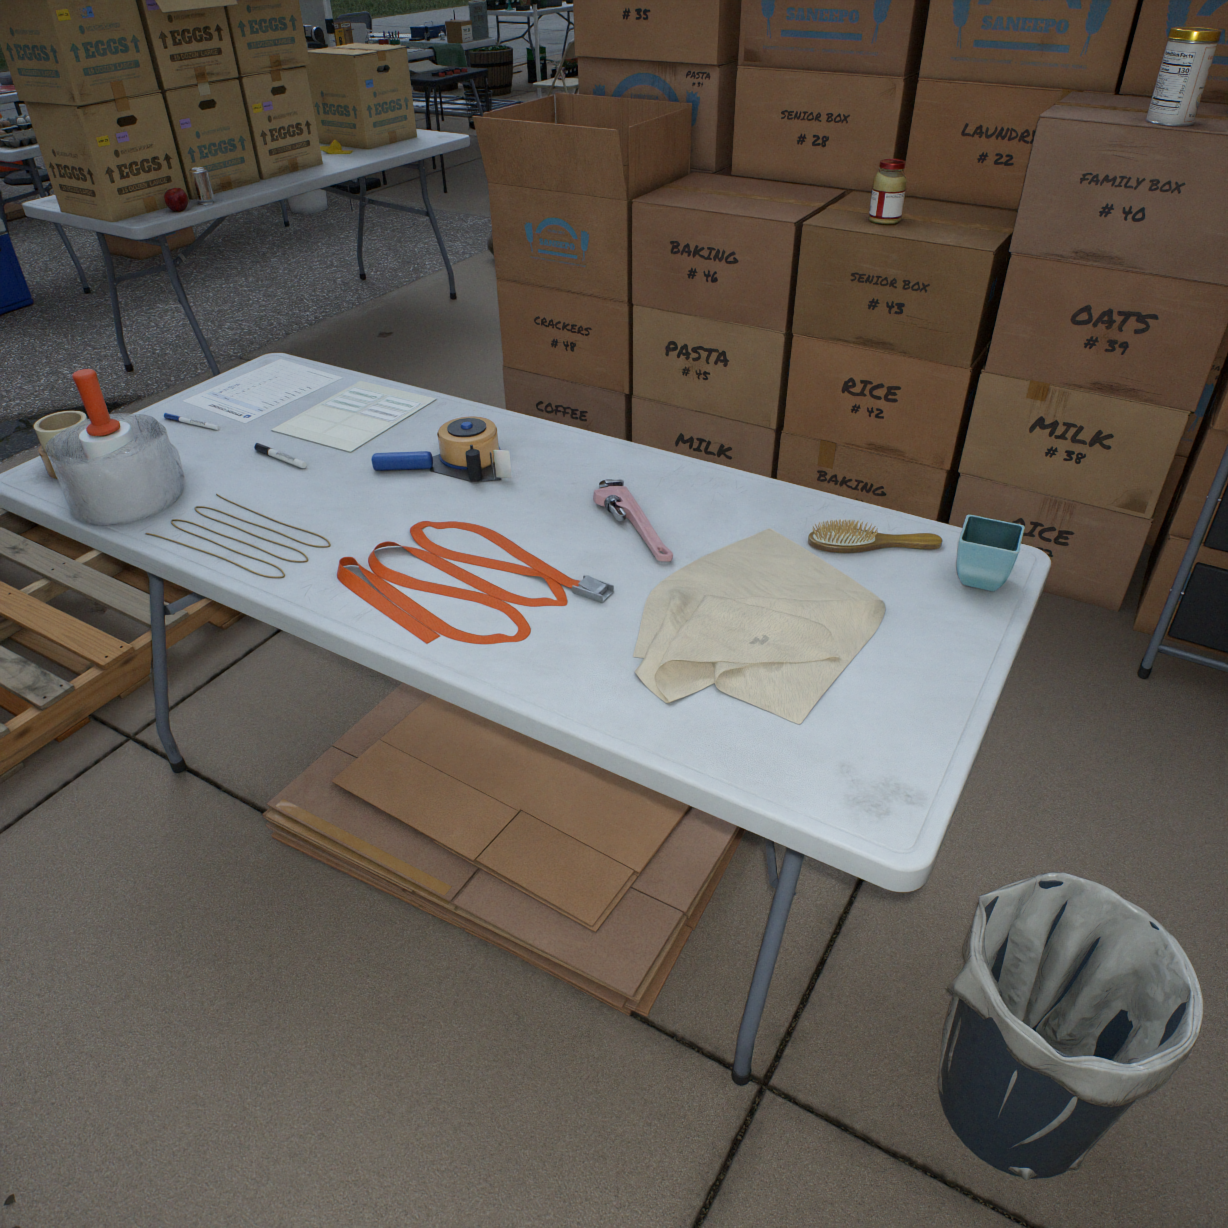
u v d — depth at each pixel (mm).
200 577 1530
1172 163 2022
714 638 1358
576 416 3267
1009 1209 1433
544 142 2738
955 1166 1484
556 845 1895
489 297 4808
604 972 1684
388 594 1476
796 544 1577
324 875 1955
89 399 1602
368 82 4113
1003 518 2660
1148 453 2366
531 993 1737
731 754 1194
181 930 1852
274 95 3949
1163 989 1346
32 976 1772
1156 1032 1364
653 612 1432
